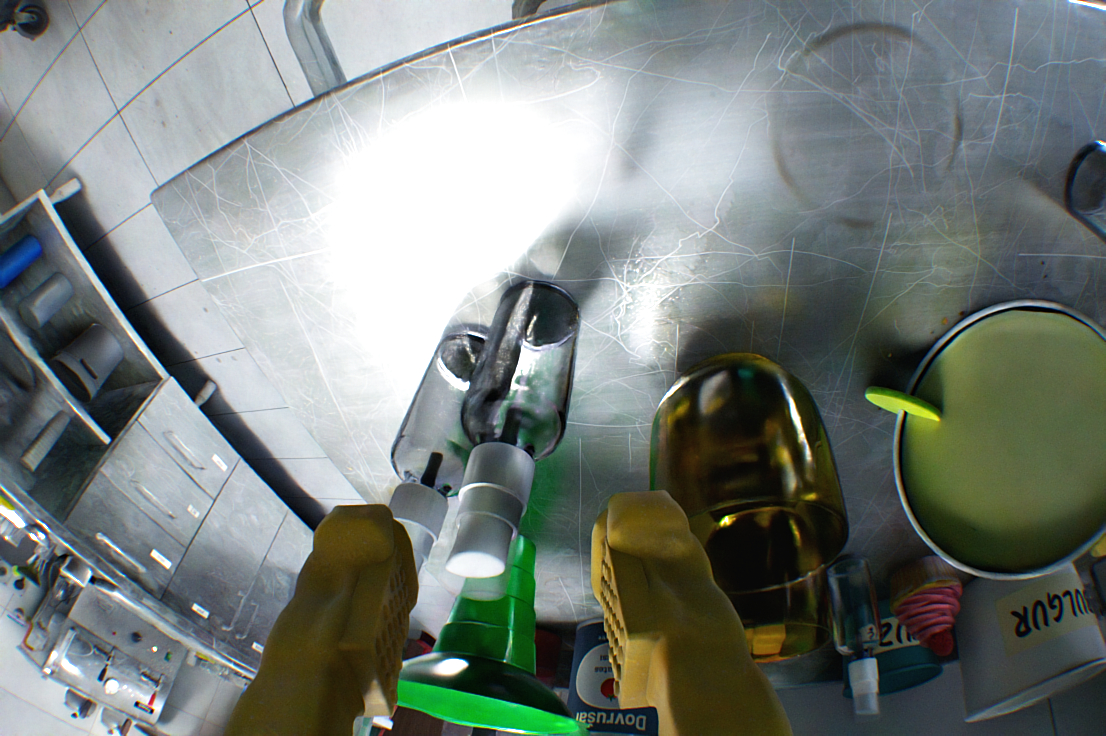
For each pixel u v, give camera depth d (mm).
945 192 139
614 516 92
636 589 78
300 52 162
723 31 126
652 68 140
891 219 153
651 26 130
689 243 181
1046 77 94
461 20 828
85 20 813
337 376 269
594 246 190
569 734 286
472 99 157
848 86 126
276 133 174
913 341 186
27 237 1137
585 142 162
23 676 1079
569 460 283
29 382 1170
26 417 1335
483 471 144
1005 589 282
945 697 347
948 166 132
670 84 142
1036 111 104
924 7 99
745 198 164
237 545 1741
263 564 1853
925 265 161
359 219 198
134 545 1303
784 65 128
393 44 876
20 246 1107
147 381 1574
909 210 148
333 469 2036
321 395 283
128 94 979
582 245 190
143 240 1337
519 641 287
